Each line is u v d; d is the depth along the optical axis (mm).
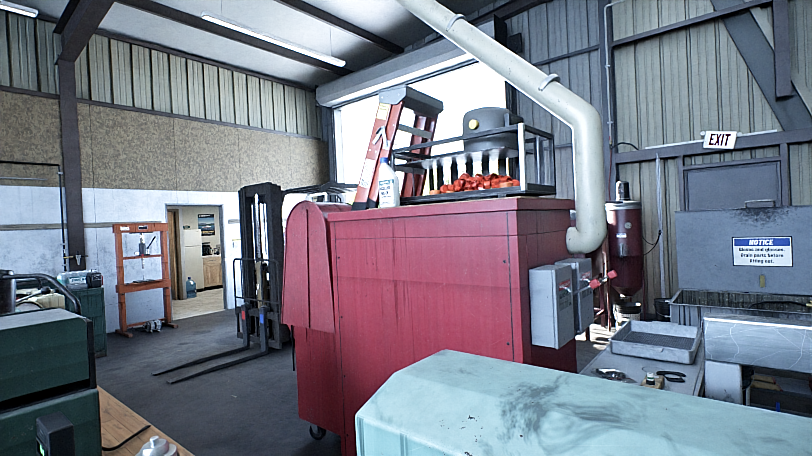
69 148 6210
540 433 421
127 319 6748
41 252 5950
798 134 4658
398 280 1766
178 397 3821
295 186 9339
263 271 5259
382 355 1844
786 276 2646
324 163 10006
